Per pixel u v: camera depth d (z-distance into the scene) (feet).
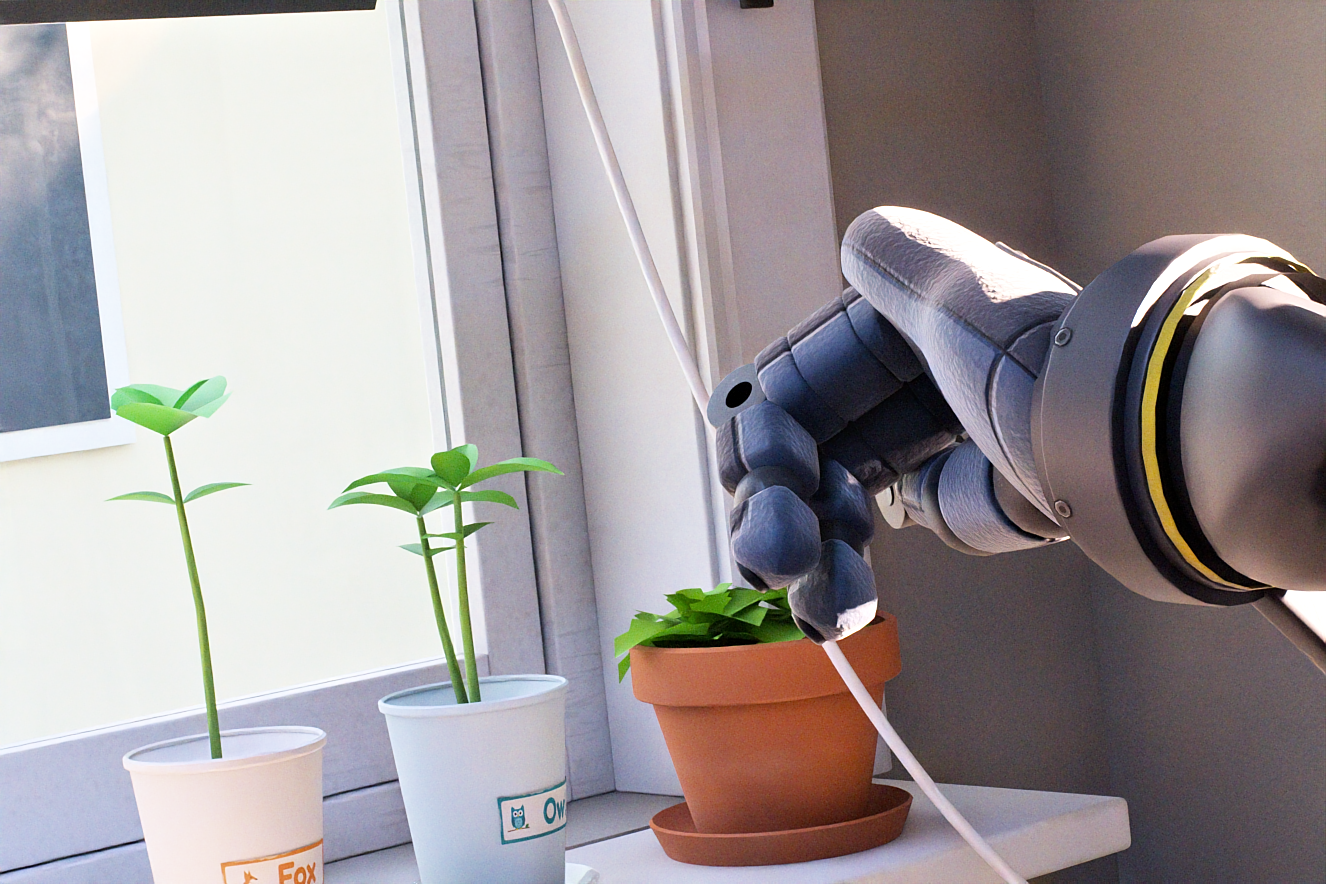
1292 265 1.906
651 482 5.127
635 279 5.100
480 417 5.147
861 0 5.302
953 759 5.393
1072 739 5.587
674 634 4.636
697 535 5.063
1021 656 5.509
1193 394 1.791
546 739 4.289
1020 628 5.509
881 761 5.199
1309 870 5.355
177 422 4.053
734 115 5.052
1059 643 5.572
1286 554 1.796
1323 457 1.717
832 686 4.534
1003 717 5.475
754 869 4.535
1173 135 5.387
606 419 5.188
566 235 5.208
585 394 5.219
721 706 4.554
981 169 5.478
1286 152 5.226
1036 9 5.571
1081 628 5.610
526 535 5.201
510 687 4.454
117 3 4.162
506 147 5.168
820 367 2.174
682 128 5.008
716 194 5.027
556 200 5.216
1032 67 5.569
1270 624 5.356
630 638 4.625
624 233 5.107
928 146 5.396
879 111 5.322
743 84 5.064
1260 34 5.236
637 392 5.127
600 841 4.887
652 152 5.039
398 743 4.299
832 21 5.257
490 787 4.252
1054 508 1.888
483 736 4.241
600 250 5.153
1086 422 1.838
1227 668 5.432
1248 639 5.393
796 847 4.540
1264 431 1.732
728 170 5.038
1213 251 1.876
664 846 4.667
